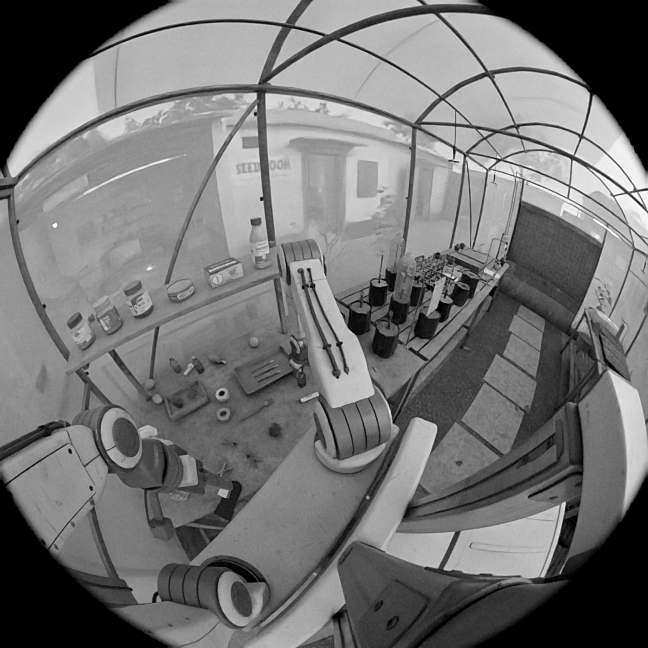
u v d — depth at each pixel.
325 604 0.114
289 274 0.421
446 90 0.778
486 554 0.154
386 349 0.993
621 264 0.885
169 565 0.108
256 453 0.682
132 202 0.579
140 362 0.920
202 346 1.155
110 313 0.433
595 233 1.217
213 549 0.207
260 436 0.737
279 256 0.424
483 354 2.026
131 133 0.400
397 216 1.644
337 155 1.045
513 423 1.341
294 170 0.967
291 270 0.401
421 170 1.526
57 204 0.307
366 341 1.136
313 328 0.344
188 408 0.780
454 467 1.181
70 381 0.492
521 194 2.105
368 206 1.398
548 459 0.056
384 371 0.976
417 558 0.432
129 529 0.340
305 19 0.232
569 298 1.989
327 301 0.374
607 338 0.922
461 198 2.147
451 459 1.235
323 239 1.322
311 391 0.903
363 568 0.089
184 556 0.489
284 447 0.707
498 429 1.337
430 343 1.108
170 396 0.818
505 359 1.936
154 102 0.370
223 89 0.476
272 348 1.058
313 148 0.946
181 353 1.080
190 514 0.463
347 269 1.599
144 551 0.307
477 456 1.205
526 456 0.078
